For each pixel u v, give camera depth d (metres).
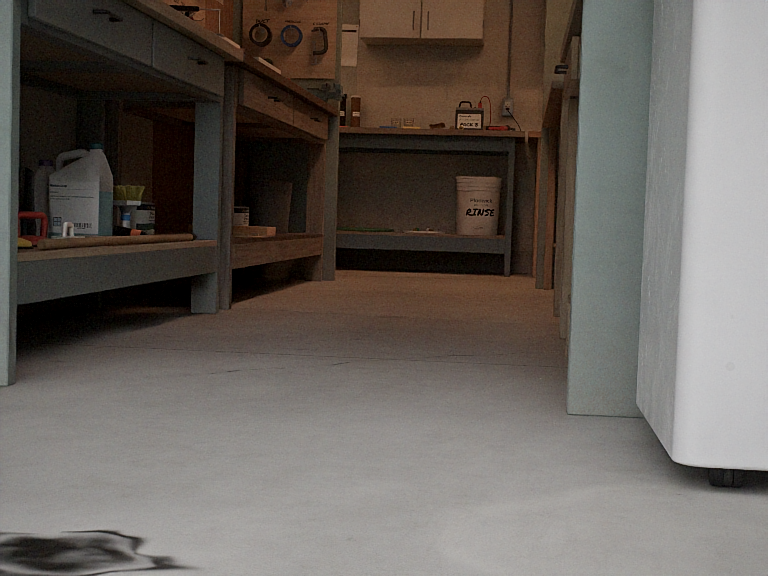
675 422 1.502
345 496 1.438
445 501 1.429
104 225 3.446
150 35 3.088
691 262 1.476
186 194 5.402
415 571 1.142
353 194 7.864
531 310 4.539
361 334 3.412
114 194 3.784
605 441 1.856
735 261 1.463
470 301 4.931
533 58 7.675
